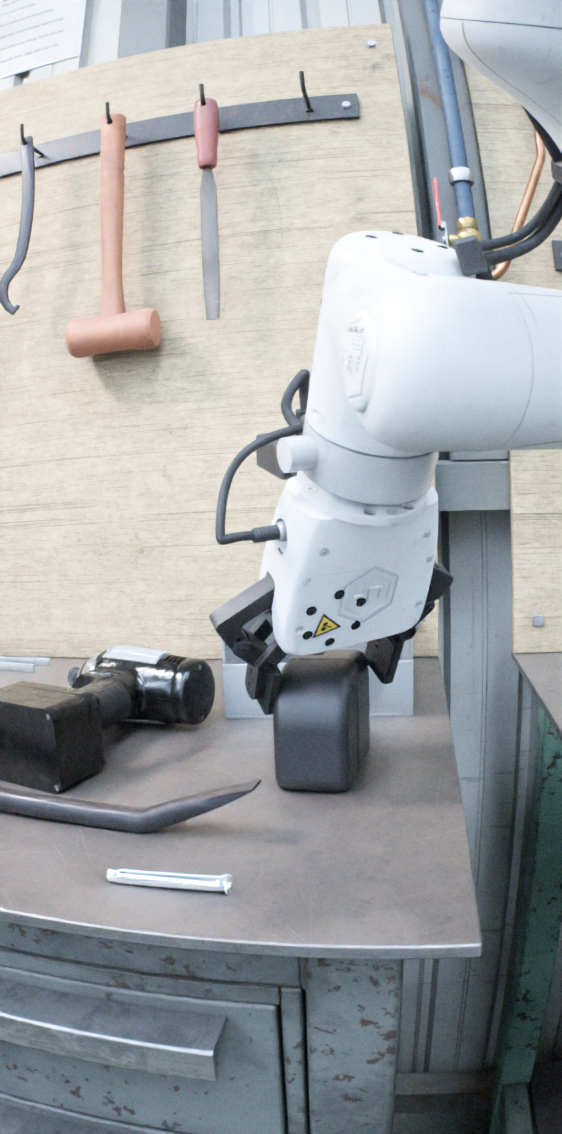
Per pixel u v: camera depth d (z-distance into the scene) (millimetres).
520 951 886
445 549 998
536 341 274
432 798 464
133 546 926
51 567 948
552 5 171
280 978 352
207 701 643
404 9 805
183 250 874
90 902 343
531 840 882
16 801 446
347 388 300
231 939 311
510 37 186
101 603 941
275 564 436
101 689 590
